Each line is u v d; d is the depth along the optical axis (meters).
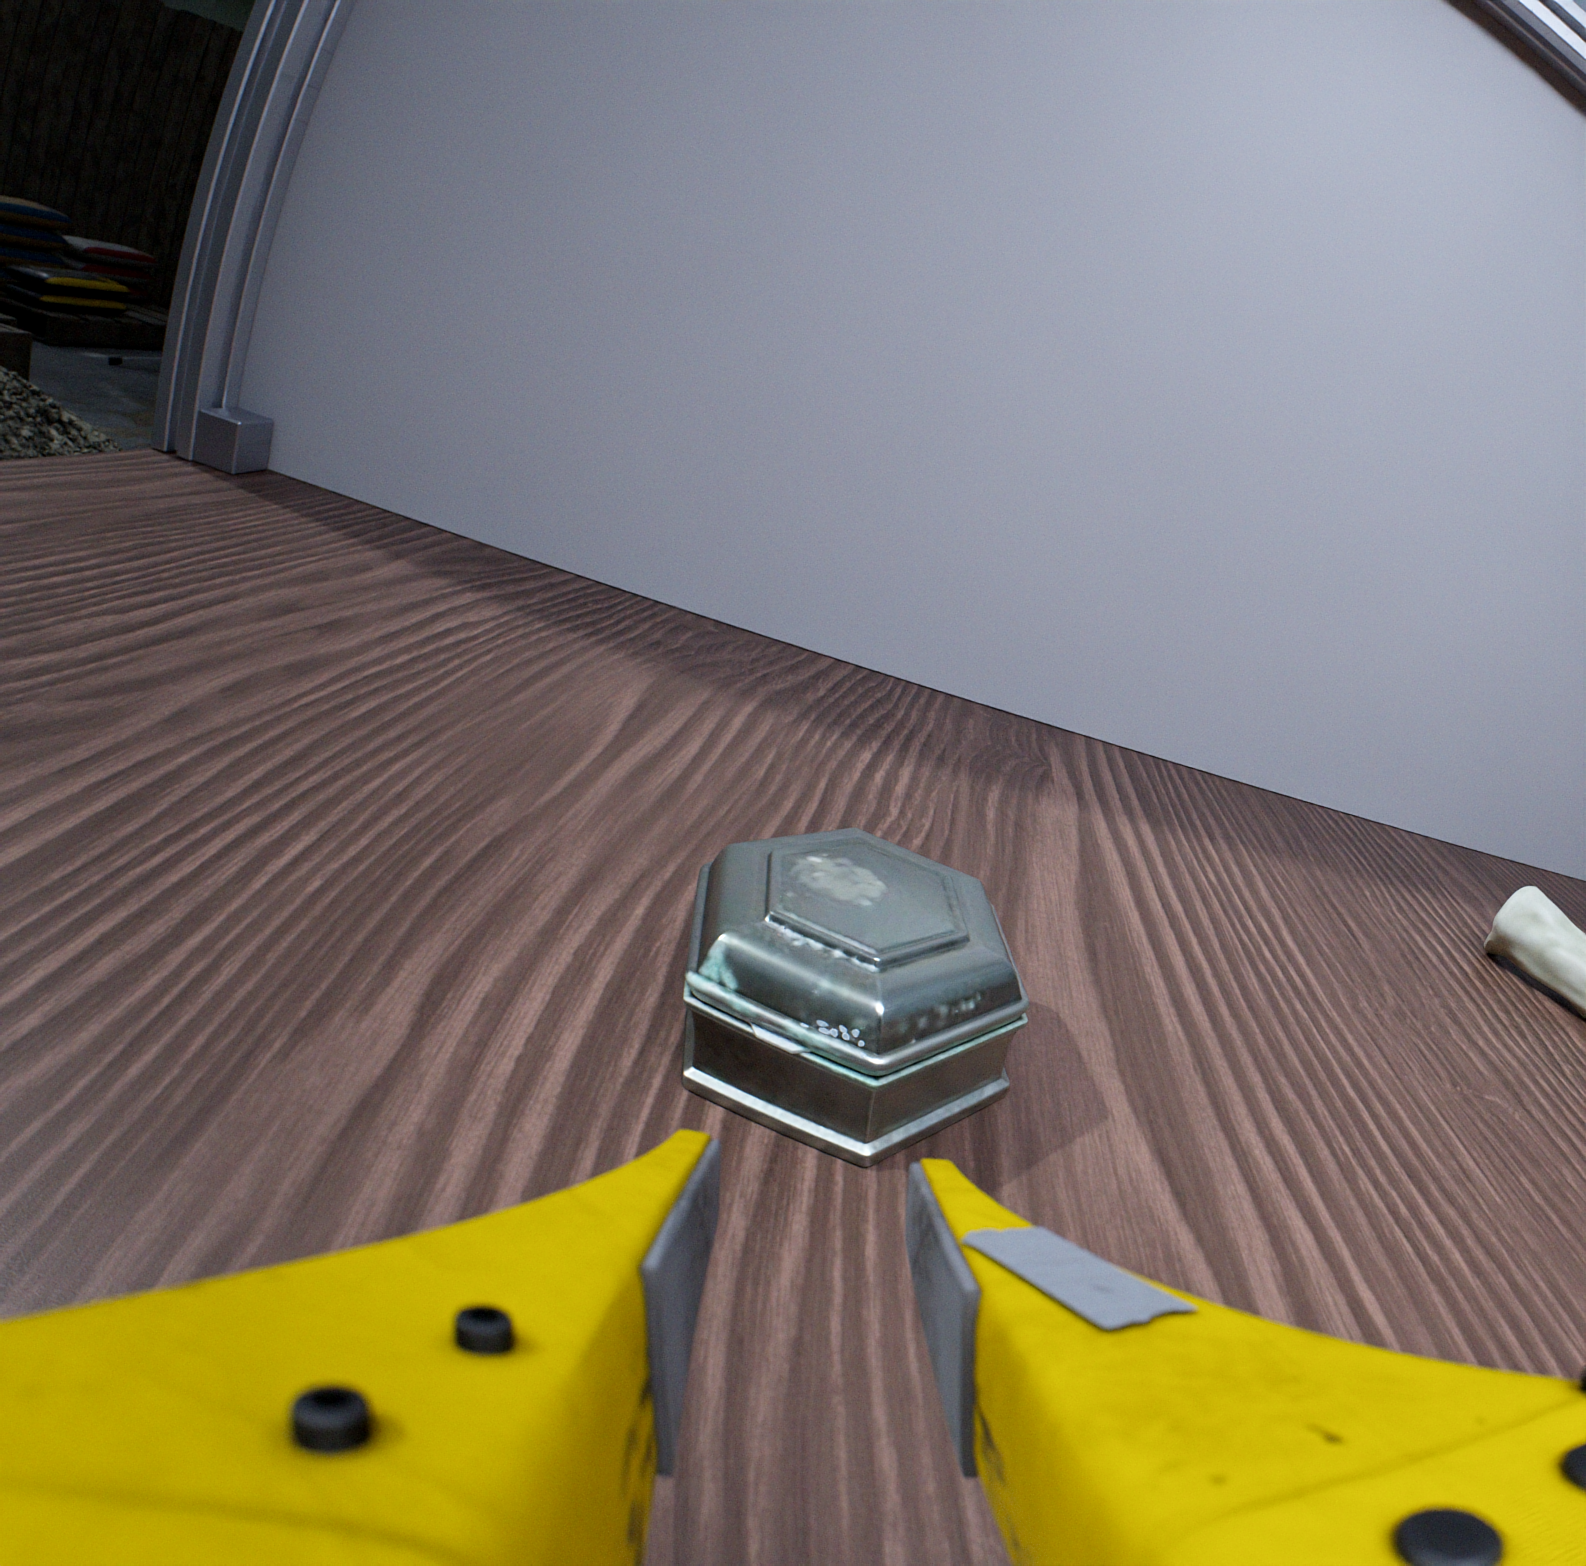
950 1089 0.213
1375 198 0.537
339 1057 0.087
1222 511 0.588
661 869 0.226
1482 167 0.561
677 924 0.211
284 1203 0.056
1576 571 0.766
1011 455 0.497
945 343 0.444
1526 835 0.869
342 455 0.225
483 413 0.285
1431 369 0.618
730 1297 0.126
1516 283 0.619
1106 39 0.400
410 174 0.187
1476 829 0.833
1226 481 0.580
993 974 0.220
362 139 0.154
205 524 0.129
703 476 0.392
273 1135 0.062
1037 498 0.517
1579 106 0.570
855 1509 0.103
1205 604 0.611
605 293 0.307
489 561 0.304
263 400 0.171
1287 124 0.483
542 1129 0.122
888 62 0.340
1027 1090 0.247
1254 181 0.493
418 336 0.235
